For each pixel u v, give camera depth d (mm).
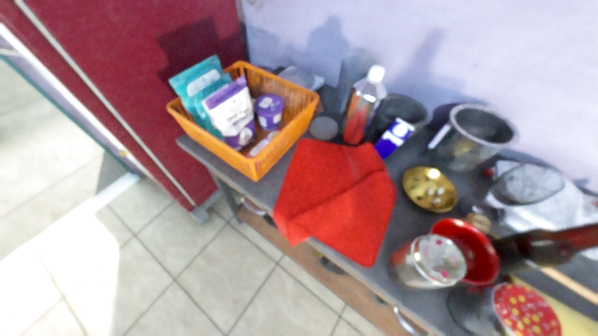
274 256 1195
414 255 340
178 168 923
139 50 586
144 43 587
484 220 442
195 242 1241
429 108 657
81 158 1610
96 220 1321
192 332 998
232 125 521
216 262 1177
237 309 1050
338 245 463
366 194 533
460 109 543
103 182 1484
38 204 1386
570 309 390
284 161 601
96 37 501
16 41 428
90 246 1229
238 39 841
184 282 1120
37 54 442
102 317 1032
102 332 998
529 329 279
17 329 1006
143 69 617
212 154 616
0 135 1753
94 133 1132
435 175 561
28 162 1588
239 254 1202
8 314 1040
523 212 468
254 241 1244
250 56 991
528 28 434
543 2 403
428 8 507
